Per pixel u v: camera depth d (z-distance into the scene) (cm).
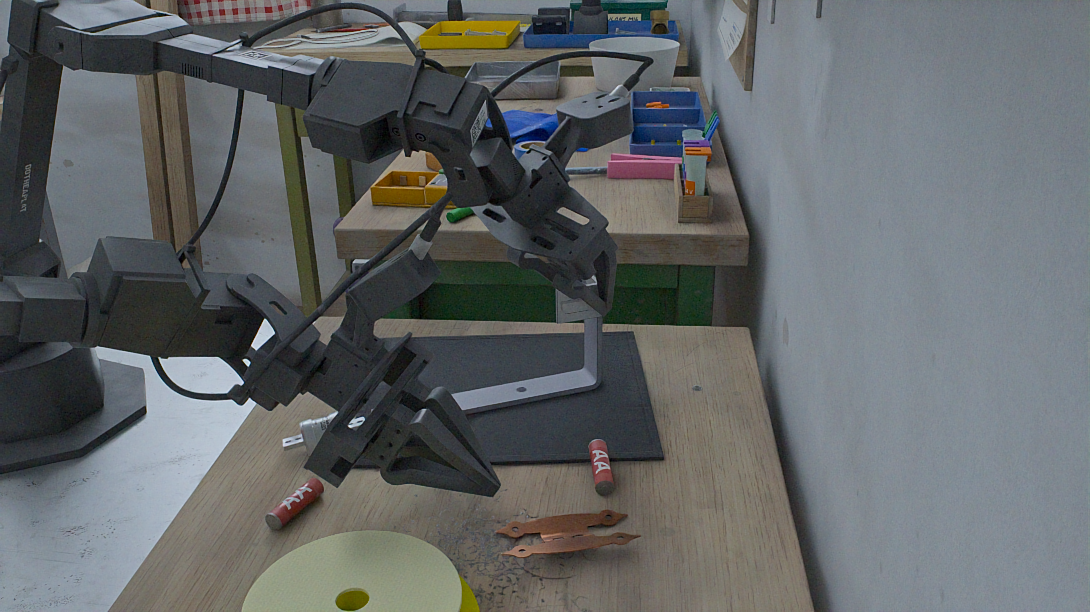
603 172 114.4
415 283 56.8
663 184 110.9
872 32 54.3
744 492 68.5
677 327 93.8
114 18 69.9
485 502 68.0
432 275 58.7
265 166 270.2
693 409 79.3
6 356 84.5
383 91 64.2
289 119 215.7
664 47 164.2
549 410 78.9
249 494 69.3
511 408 79.3
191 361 101.4
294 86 65.4
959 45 39.4
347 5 69.9
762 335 98.4
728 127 139.0
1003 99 34.5
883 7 51.9
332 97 64.0
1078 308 28.3
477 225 98.9
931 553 41.6
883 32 51.8
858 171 57.4
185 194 244.4
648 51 152.6
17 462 82.2
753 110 109.7
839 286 62.1
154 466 82.9
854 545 56.0
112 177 276.2
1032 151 31.8
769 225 95.0
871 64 54.5
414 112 63.4
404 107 63.1
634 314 108.2
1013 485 32.8
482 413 78.6
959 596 37.8
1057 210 29.8
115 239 54.7
